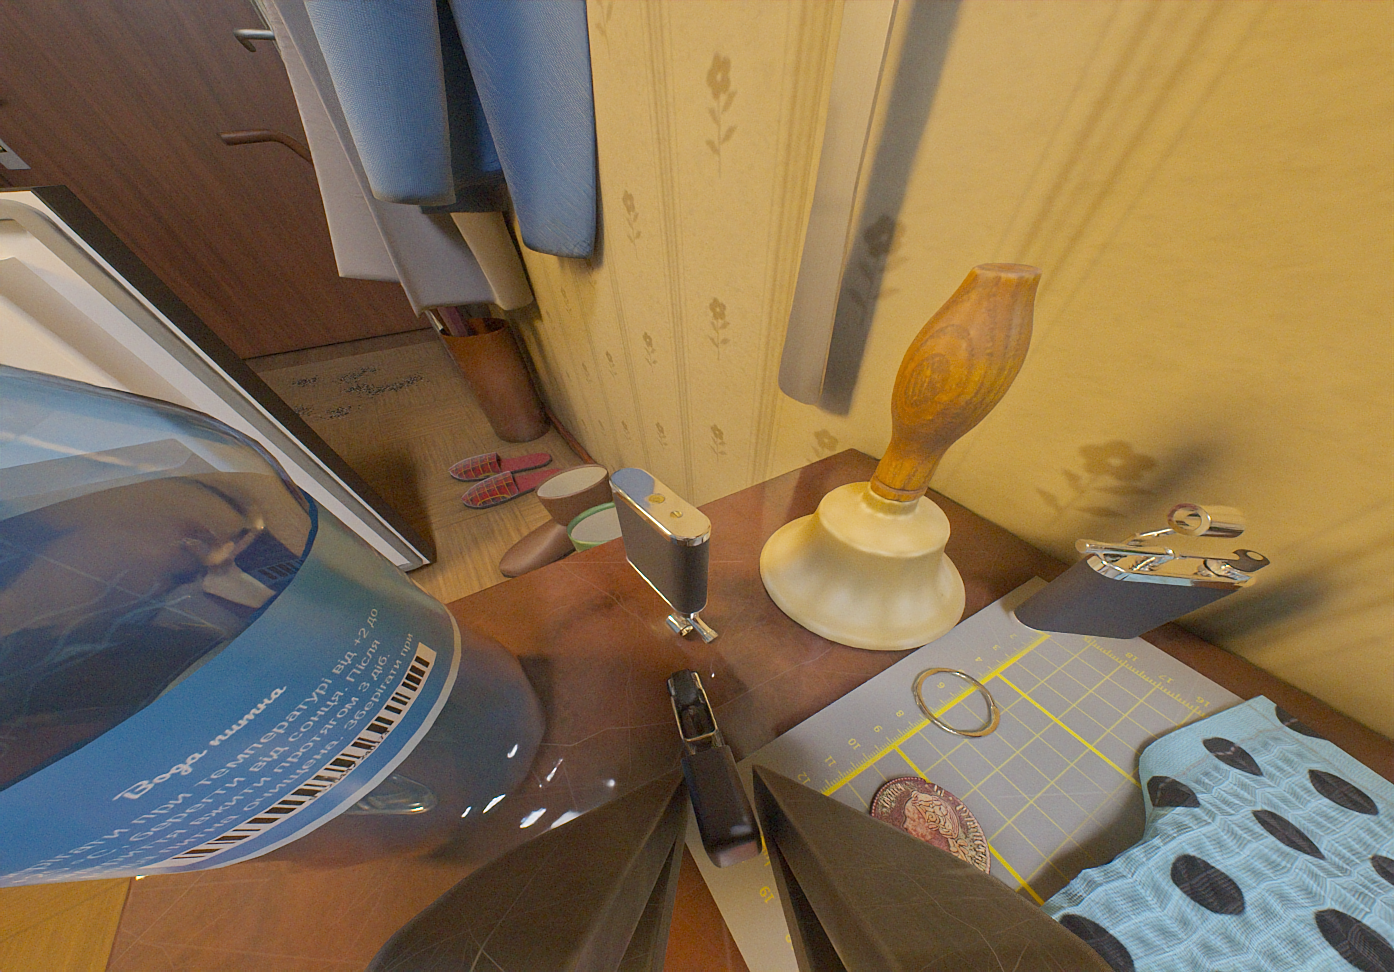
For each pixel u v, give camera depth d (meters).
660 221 0.349
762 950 0.104
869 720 0.144
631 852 0.062
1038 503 0.203
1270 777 0.125
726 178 0.267
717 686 0.157
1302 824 0.114
